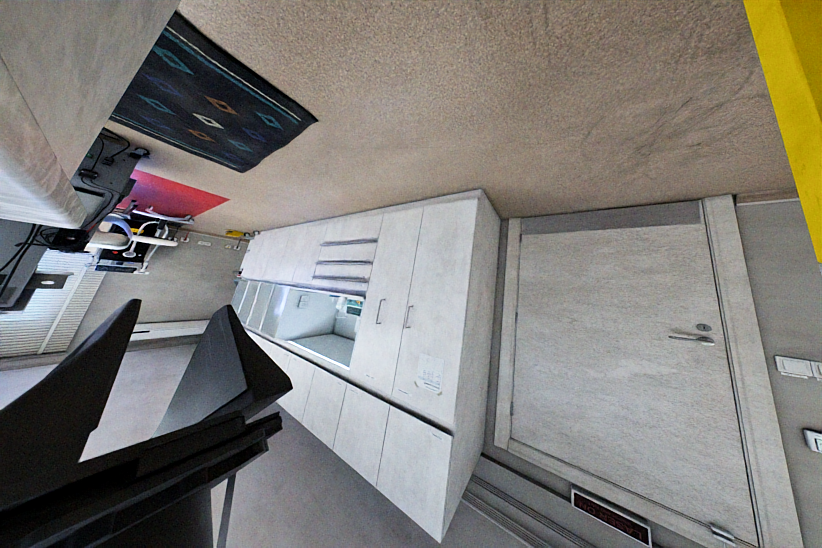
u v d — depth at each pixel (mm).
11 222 931
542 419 1222
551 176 1043
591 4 430
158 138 1011
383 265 1410
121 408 1735
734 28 447
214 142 1007
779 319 899
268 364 112
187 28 533
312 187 1415
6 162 93
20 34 104
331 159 1066
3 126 79
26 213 198
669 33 465
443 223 1236
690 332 1017
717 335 971
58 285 1044
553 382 1242
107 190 1020
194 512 72
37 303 2319
